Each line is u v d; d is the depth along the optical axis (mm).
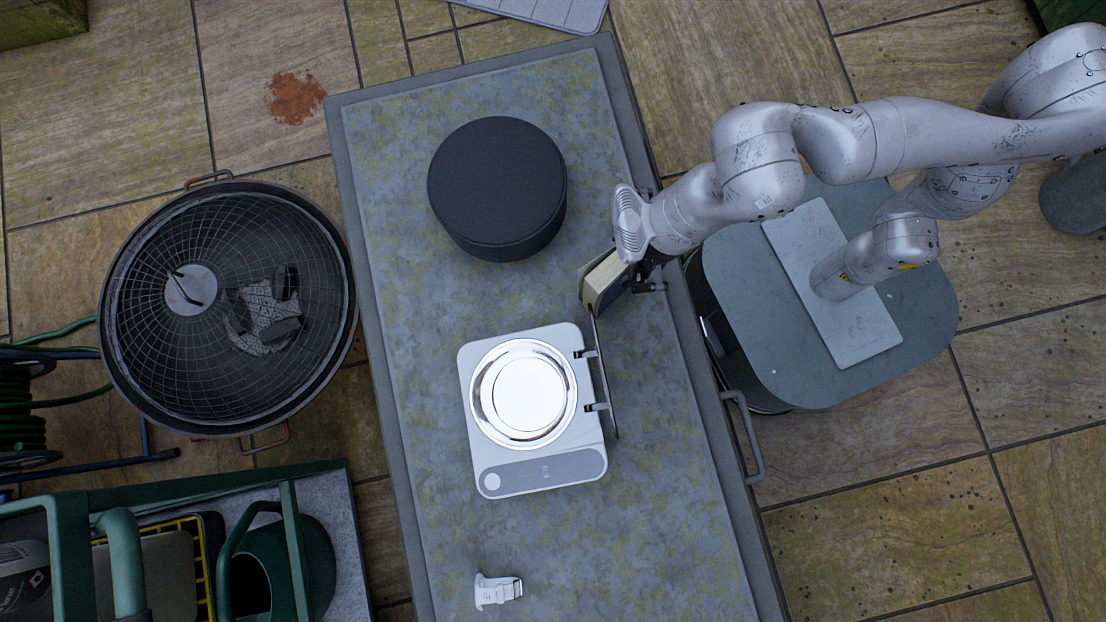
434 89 1066
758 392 1293
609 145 1037
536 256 1001
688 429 940
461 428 948
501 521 919
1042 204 1574
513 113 1053
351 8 1750
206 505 1337
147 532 1323
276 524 1196
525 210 905
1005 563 1416
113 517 576
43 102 1713
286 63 1719
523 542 912
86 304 1592
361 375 1538
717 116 1657
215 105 1698
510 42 1717
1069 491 1444
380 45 1724
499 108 1056
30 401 1238
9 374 1227
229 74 1717
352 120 1057
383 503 1474
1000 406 1487
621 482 926
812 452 1475
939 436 1476
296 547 1053
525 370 919
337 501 1333
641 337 970
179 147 1675
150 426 1524
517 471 853
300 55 1724
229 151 1669
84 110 1705
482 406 899
